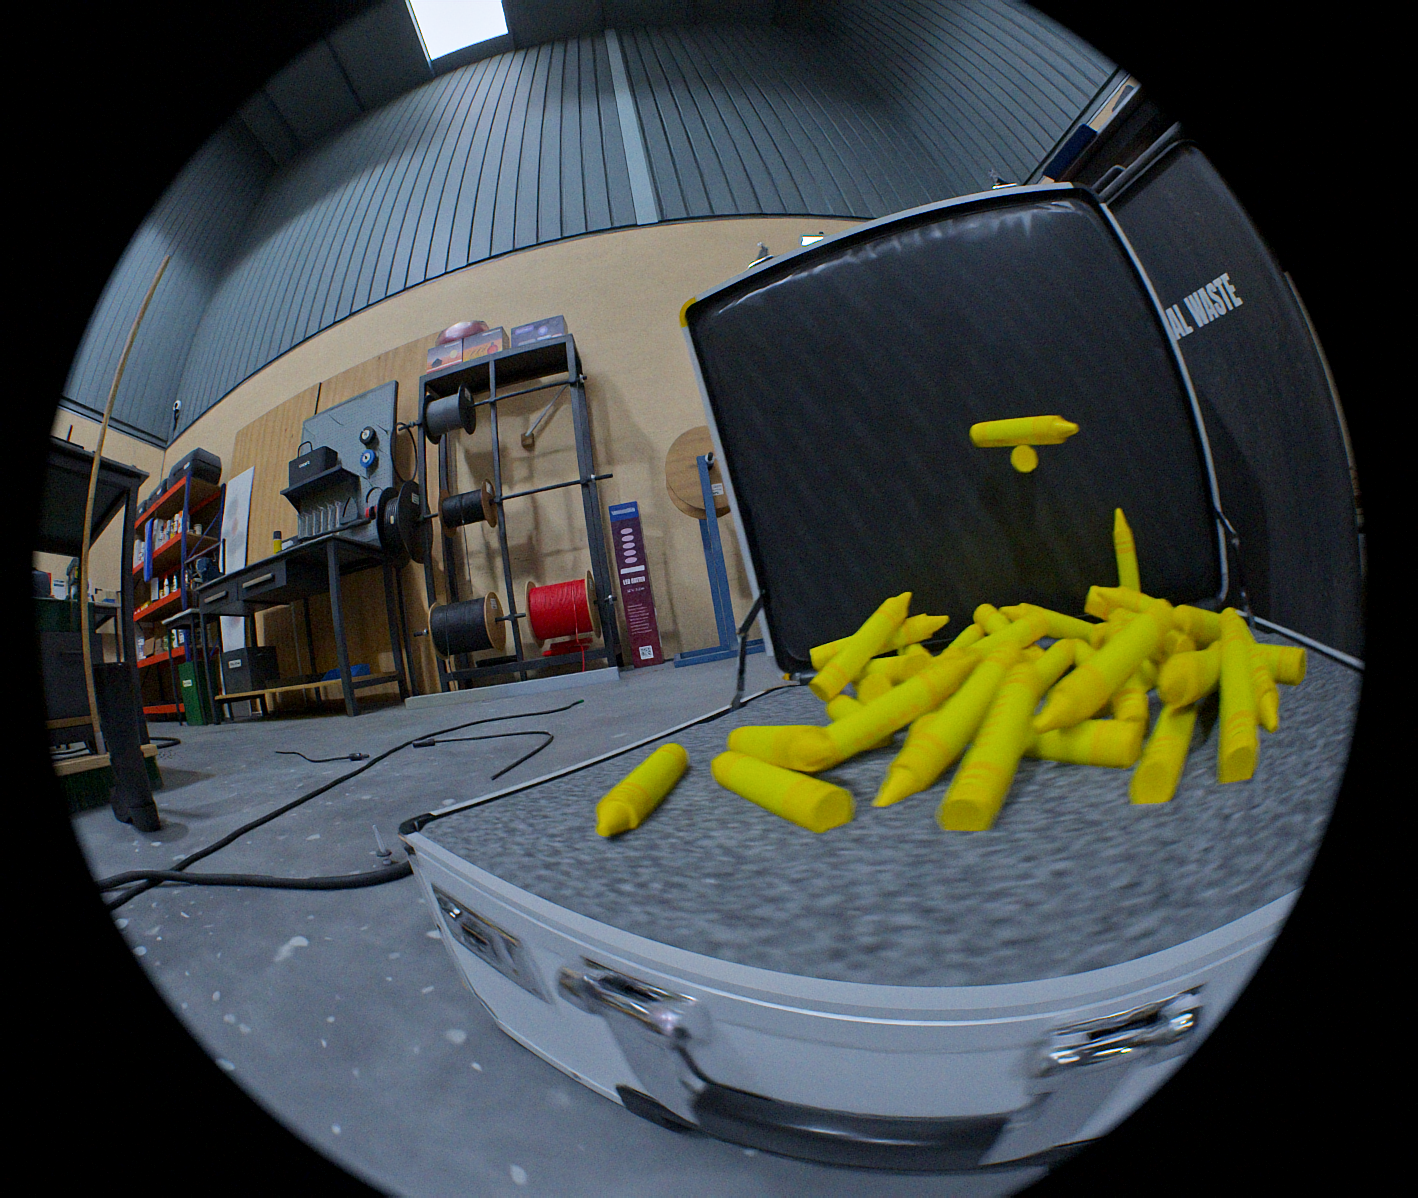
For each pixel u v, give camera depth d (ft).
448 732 4.343
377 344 10.087
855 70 11.485
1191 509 0.762
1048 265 0.835
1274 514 0.603
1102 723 0.415
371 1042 0.444
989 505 1.109
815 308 1.234
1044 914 0.229
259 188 9.558
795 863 0.433
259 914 0.759
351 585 9.450
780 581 1.481
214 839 1.179
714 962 0.294
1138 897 0.180
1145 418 0.798
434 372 8.713
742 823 0.558
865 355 1.196
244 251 9.975
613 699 5.240
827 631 1.428
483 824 0.644
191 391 9.676
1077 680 0.443
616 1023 0.298
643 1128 0.367
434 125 10.538
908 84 9.378
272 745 4.023
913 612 1.279
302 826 1.630
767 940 0.314
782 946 0.302
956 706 0.573
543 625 8.218
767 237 10.618
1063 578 1.030
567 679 7.118
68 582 3.558
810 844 0.467
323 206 10.210
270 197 10.128
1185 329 0.786
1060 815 0.351
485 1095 0.397
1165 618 0.452
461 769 2.806
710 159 10.728
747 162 10.771
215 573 6.810
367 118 10.512
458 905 0.495
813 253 1.215
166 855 0.785
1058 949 0.186
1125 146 0.890
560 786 0.816
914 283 1.068
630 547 8.974
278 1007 0.401
